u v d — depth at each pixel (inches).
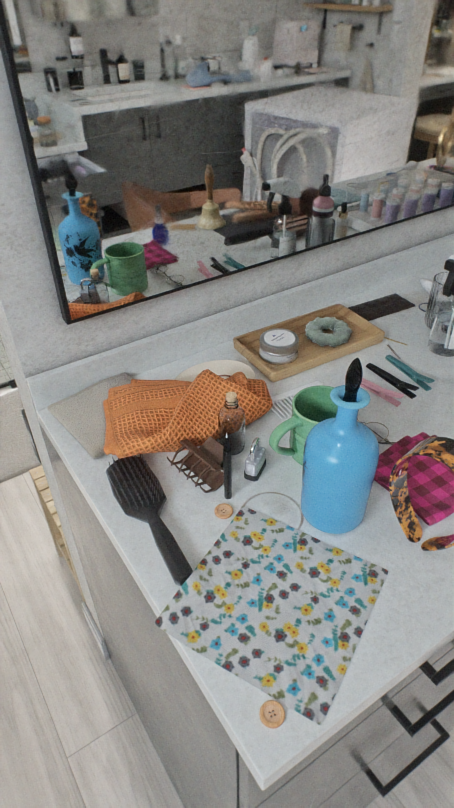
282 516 28.81
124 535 28.05
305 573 26.05
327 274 45.40
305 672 22.43
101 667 56.89
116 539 27.87
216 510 28.96
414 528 27.43
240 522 28.46
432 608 24.57
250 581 25.77
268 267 41.44
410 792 47.85
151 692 37.83
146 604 26.90
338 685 22.00
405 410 35.38
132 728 52.29
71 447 33.26
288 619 24.25
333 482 25.19
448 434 33.52
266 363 39.55
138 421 32.76
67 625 60.60
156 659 30.53
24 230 30.22
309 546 27.25
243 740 20.55
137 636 33.71
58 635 59.71
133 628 33.94
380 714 28.99
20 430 85.80
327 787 31.26
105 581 37.37
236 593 25.30
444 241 50.85
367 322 42.40
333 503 26.09
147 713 45.16
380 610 24.55
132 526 28.49
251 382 36.29
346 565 26.35
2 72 25.92
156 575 26.17
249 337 41.61
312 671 22.45
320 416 32.85
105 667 56.89
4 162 27.94
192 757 32.33
